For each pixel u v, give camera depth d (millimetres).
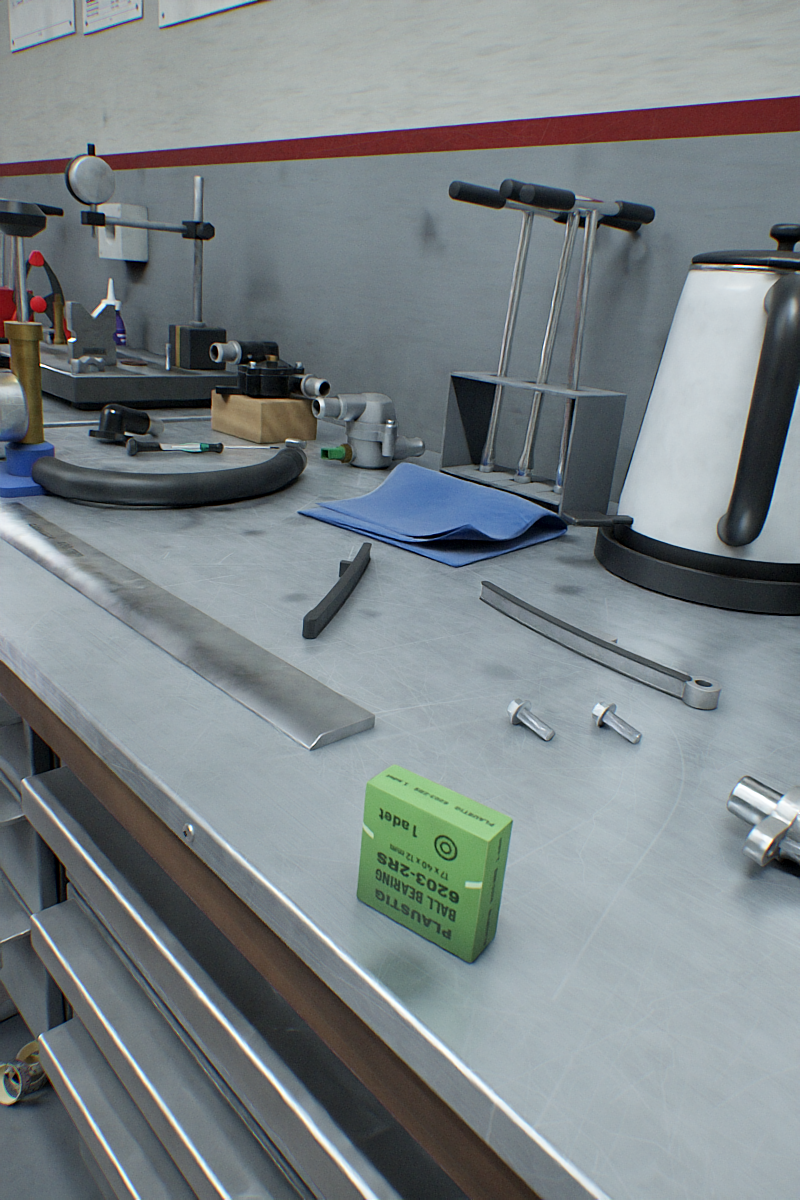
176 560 569
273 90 1134
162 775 331
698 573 568
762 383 485
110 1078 504
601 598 570
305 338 1170
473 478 797
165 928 373
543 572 612
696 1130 208
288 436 991
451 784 342
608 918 276
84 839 424
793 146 678
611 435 745
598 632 482
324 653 450
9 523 593
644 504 604
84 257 1618
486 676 440
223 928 309
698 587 570
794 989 254
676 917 279
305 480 819
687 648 500
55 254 1709
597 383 845
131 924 381
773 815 304
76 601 487
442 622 505
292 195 1140
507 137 875
